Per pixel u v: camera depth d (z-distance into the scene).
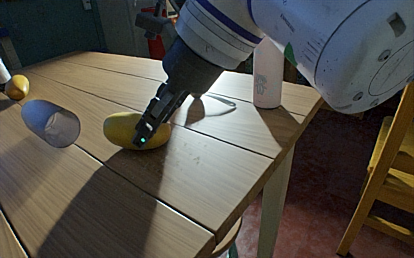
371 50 0.120
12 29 2.049
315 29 0.144
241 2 0.222
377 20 0.114
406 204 0.689
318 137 1.691
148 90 0.612
